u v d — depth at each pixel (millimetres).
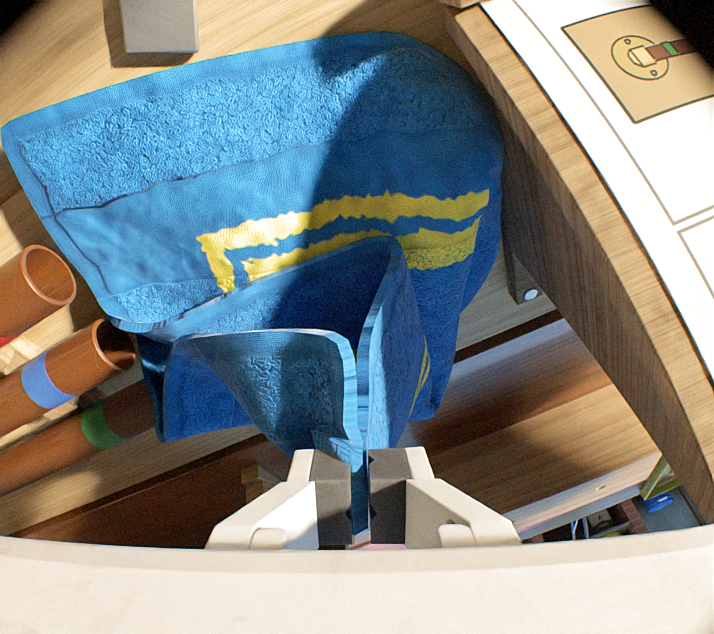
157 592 51
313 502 92
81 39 113
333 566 55
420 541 89
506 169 162
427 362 197
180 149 132
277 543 70
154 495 337
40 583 51
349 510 96
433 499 82
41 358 170
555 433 347
